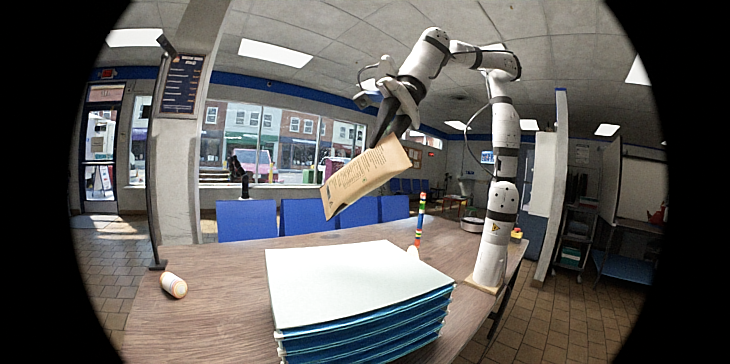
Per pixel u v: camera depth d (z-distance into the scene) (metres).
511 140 0.513
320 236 0.952
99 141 1.641
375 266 0.394
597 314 0.940
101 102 1.482
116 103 1.752
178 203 0.925
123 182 2.097
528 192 2.503
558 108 1.520
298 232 1.569
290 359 0.214
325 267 0.370
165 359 0.163
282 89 4.005
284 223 1.496
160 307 0.271
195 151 0.975
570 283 1.610
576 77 1.810
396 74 0.367
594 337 0.714
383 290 0.310
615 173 1.317
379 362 0.283
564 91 1.432
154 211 0.817
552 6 0.935
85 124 1.299
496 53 0.450
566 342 0.816
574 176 2.678
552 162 1.690
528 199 2.501
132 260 1.211
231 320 0.331
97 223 1.430
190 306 0.322
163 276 0.327
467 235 1.123
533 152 2.427
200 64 0.866
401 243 0.953
